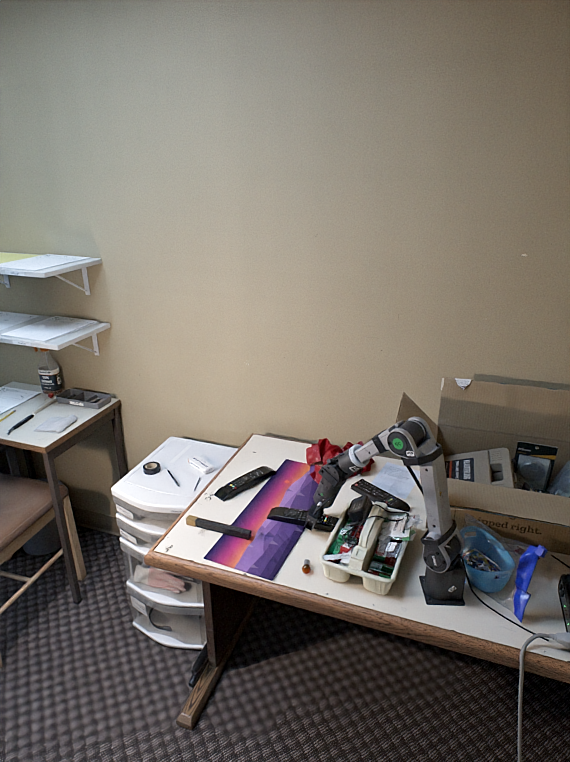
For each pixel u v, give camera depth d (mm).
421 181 1543
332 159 1606
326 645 1989
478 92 1414
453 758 1610
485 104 1419
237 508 1570
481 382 1630
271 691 1817
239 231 1796
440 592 1221
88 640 2015
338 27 1472
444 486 1171
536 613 1199
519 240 1510
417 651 1962
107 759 1612
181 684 1843
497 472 1566
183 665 1913
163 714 1743
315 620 2098
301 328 1849
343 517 1434
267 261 1801
